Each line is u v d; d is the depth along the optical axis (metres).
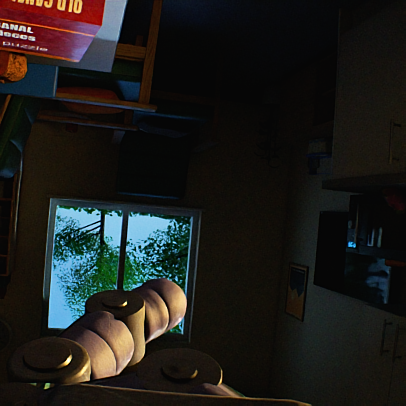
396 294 2.486
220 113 3.876
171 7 2.380
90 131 3.623
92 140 3.628
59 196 3.536
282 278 3.978
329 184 2.105
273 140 3.636
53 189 3.558
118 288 3.750
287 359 3.715
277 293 4.005
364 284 2.687
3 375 3.462
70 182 3.589
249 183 3.938
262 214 3.968
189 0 2.280
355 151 1.984
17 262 3.493
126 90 2.418
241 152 3.921
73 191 3.595
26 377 0.068
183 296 0.105
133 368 3.710
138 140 3.495
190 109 3.009
